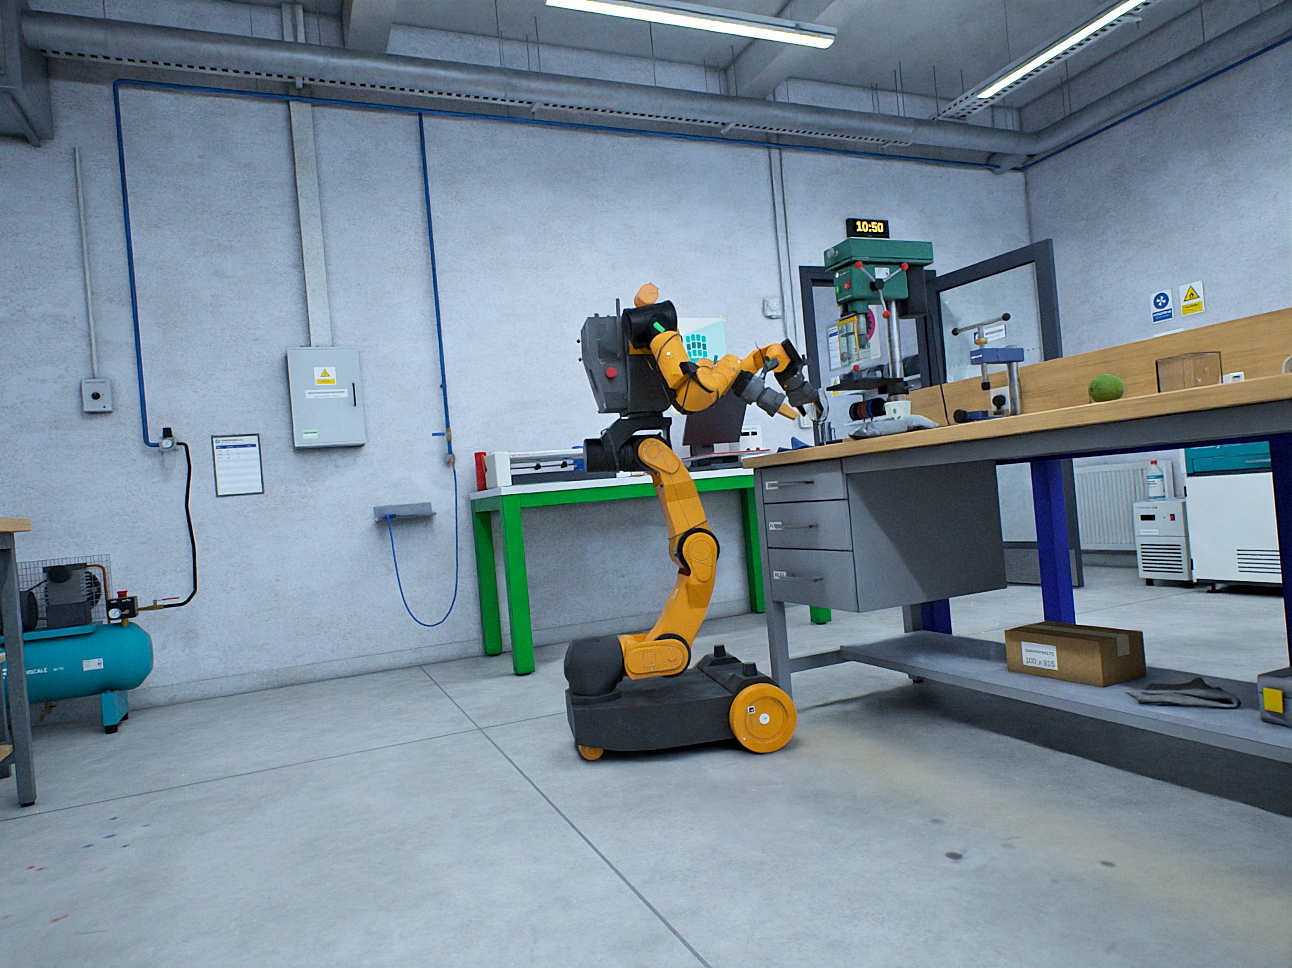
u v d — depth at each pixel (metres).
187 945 1.633
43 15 3.580
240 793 2.556
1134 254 5.642
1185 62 4.890
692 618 2.694
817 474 2.604
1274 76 4.786
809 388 2.945
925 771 2.221
